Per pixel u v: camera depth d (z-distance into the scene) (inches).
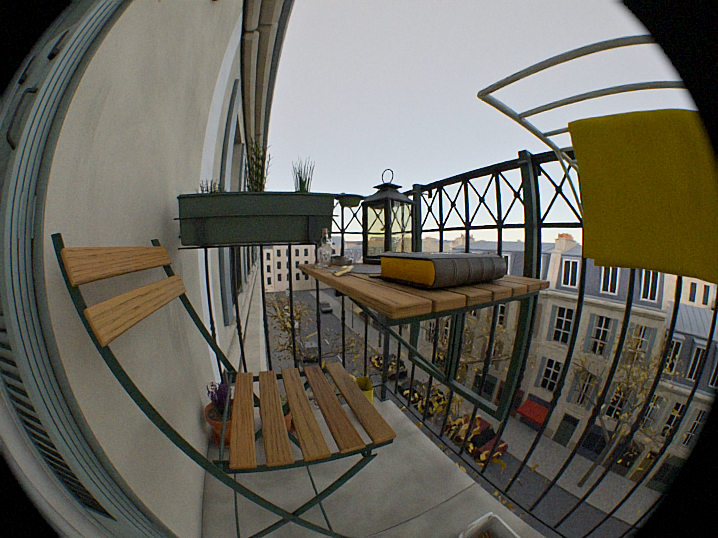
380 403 43.10
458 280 10.97
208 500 17.30
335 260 26.27
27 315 3.74
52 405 4.01
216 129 45.78
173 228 26.64
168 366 21.57
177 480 14.01
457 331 24.15
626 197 4.07
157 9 6.01
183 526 9.80
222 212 24.58
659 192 2.49
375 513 18.62
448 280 10.59
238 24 34.91
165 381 19.83
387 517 17.83
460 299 9.37
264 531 11.30
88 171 8.02
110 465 6.35
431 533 14.39
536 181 15.20
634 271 7.65
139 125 13.22
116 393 10.38
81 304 6.38
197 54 20.27
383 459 28.24
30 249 4.14
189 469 17.88
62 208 6.14
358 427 36.09
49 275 5.41
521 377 17.17
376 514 18.45
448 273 10.44
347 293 12.47
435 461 26.49
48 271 5.32
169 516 8.97
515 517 12.56
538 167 14.73
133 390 7.67
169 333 23.63
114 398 9.93
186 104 23.39
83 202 8.17
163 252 18.80
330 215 28.44
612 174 4.39
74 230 7.60
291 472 25.37
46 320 5.06
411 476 24.31
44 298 4.99
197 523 12.49
